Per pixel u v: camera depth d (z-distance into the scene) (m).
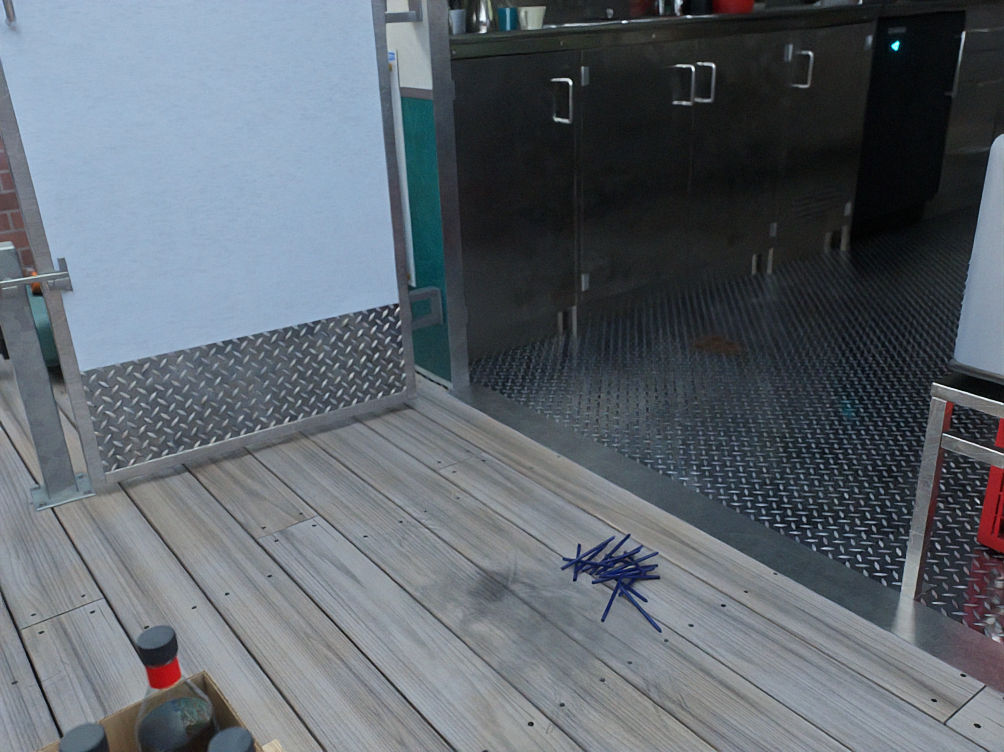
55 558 1.788
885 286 3.184
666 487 1.943
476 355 2.661
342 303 2.173
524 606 1.585
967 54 3.766
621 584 1.627
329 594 1.640
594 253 2.775
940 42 3.625
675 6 3.393
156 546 1.812
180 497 1.991
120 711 0.921
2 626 1.598
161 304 1.943
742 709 1.341
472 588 1.639
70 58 1.713
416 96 2.230
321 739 1.319
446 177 2.261
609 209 2.760
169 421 2.033
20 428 2.360
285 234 2.042
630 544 1.751
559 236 2.666
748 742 1.283
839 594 1.582
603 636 1.503
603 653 1.464
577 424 2.252
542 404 2.371
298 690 1.414
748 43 2.924
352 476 2.048
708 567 1.671
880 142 3.577
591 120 2.612
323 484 2.019
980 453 1.394
